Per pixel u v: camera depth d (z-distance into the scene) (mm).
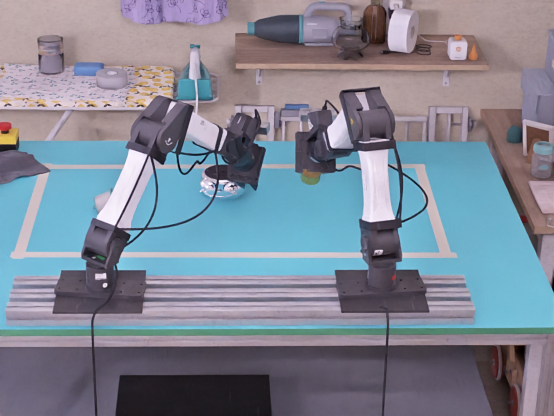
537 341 3161
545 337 3166
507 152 4338
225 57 4588
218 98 4312
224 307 3105
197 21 4288
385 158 3104
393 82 4647
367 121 3076
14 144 3946
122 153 3982
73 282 3162
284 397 4014
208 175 3702
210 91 4250
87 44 4551
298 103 4667
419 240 3518
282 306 3124
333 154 3324
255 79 4625
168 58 4582
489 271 3373
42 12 4500
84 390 4025
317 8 4411
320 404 3985
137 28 4535
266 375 3914
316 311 3105
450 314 3123
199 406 3765
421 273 3357
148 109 3167
